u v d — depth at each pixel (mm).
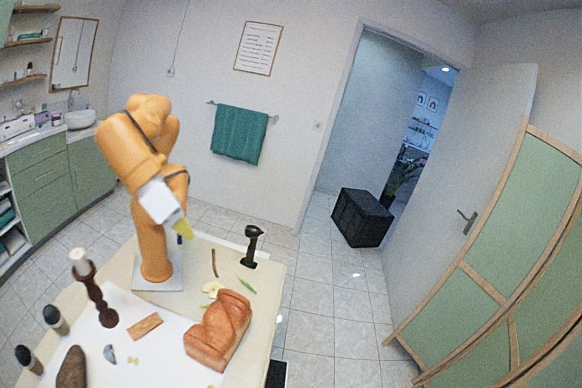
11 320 361
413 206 1914
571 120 470
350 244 2349
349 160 3197
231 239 1975
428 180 1756
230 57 1654
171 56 1662
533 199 616
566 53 389
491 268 777
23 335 377
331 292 1710
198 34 1572
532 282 556
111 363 330
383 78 2677
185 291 661
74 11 835
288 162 1990
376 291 1817
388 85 2707
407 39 1432
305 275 1821
